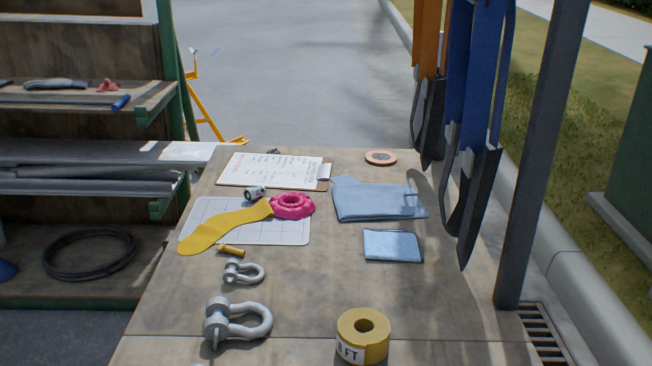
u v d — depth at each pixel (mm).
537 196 897
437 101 1394
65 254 2429
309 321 968
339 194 1384
